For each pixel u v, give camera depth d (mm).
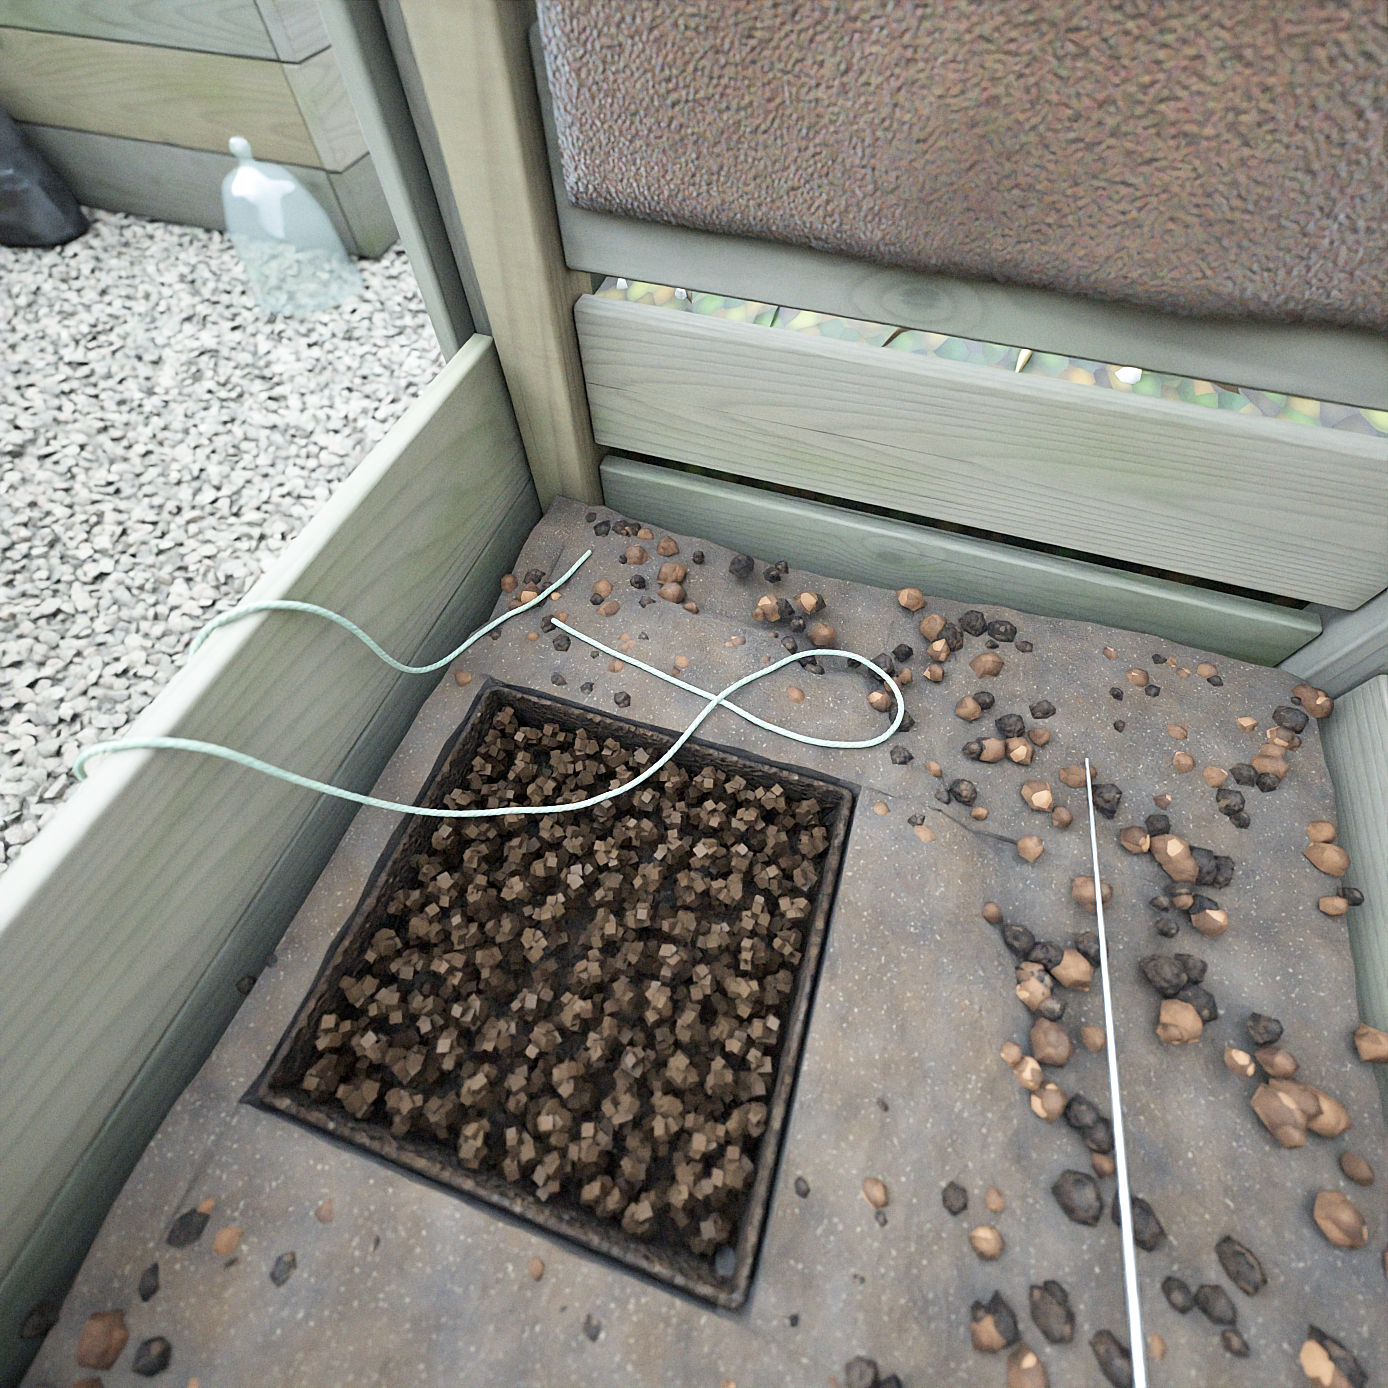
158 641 1054
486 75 351
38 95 1564
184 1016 390
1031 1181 355
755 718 481
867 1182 344
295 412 1337
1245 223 308
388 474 432
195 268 1647
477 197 407
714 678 506
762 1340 315
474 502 539
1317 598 479
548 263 436
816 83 322
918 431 470
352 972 421
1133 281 341
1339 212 298
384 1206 339
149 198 1708
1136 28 276
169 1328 319
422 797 465
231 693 360
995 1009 387
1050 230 338
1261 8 260
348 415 1330
